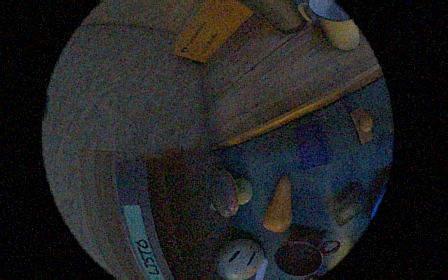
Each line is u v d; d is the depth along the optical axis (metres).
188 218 0.312
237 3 0.234
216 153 0.441
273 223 0.190
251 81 0.294
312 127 0.198
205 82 0.487
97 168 0.128
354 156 0.129
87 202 0.098
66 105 0.177
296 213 0.209
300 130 0.220
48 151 0.108
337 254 0.084
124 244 0.106
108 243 0.089
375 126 0.092
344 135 0.150
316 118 0.191
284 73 0.219
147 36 0.421
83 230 0.117
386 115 0.066
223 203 0.252
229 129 0.355
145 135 0.324
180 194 0.327
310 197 0.192
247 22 0.297
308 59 0.172
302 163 0.211
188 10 0.368
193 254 0.267
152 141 0.331
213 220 0.349
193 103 0.454
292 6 0.120
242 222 0.335
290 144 0.248
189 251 0.266
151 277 0.075
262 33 0.257
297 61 0.192
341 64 0.118
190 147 0.394
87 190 0.105
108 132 0.261
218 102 0.405
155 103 0.369
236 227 0.352
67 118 0.177
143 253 0.093
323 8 0.081
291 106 0.211
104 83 0.276
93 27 0.238
